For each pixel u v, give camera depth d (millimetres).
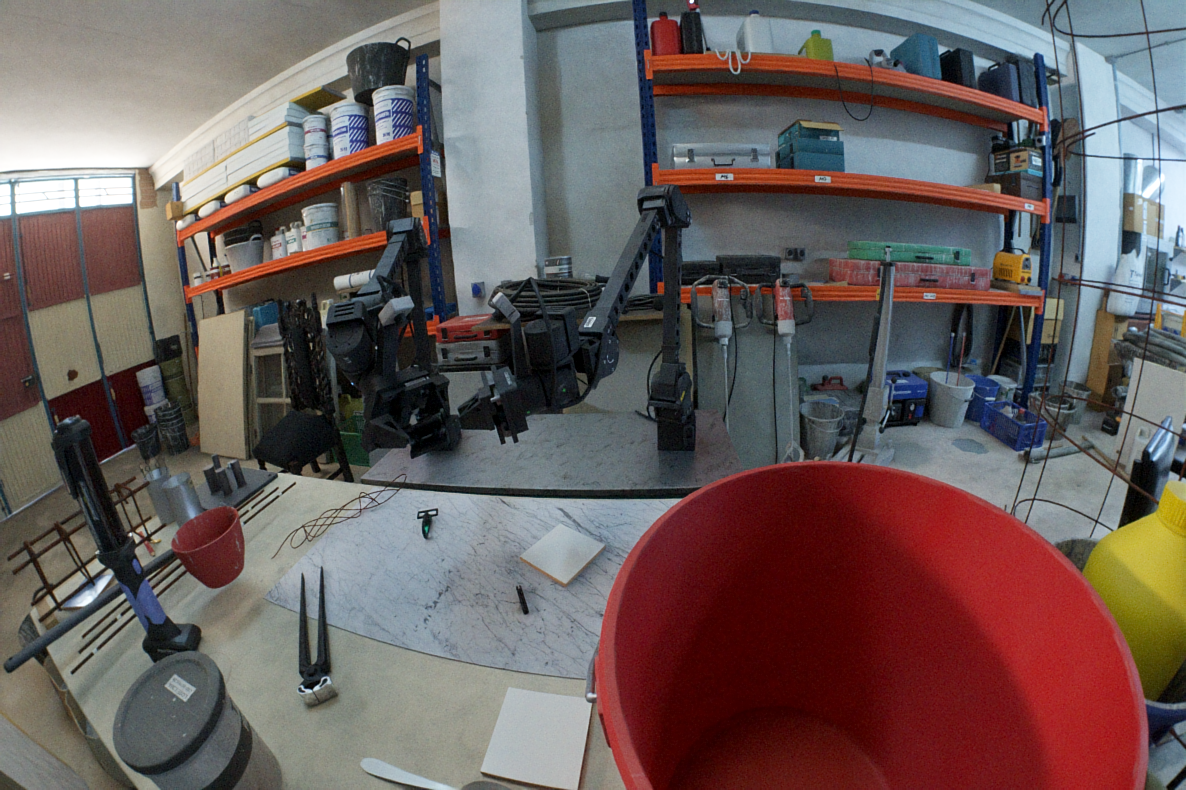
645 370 1907
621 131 2495
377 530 668
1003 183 1869
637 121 2463
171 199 3067
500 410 547
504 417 552
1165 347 1081
